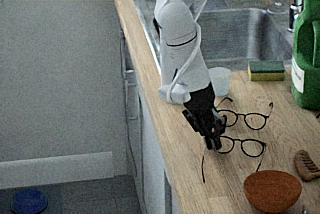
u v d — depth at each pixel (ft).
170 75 6.985
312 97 6.888
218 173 6.105
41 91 10.979
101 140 11.451
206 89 6.032
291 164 6.195
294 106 7.017
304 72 6.822
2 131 11.152
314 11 6.745
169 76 6.994
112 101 11.209
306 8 6.776
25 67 10.792
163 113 6.954
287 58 8.243
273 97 7.173
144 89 7.399
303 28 6.818
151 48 8.143
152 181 8.841
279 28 8.531
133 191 11.364
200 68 5.958
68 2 10.489
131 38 8.396
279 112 6.928
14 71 10.792
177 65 5.935
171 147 6.453
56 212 10.934
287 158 6.273
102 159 11.531
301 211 5.655
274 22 8.679
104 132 11.402
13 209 10.926
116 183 11.552
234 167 6.174
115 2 9.551
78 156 11.474
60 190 11.423
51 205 11.081
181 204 5.767
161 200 7.983
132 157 10.739
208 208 5.709
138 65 7.815
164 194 7.715
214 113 6.086
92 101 11.162
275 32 8.611
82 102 11.146
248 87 7.355
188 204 5.757
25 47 10.668
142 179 9.723
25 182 11.502
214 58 9.221
